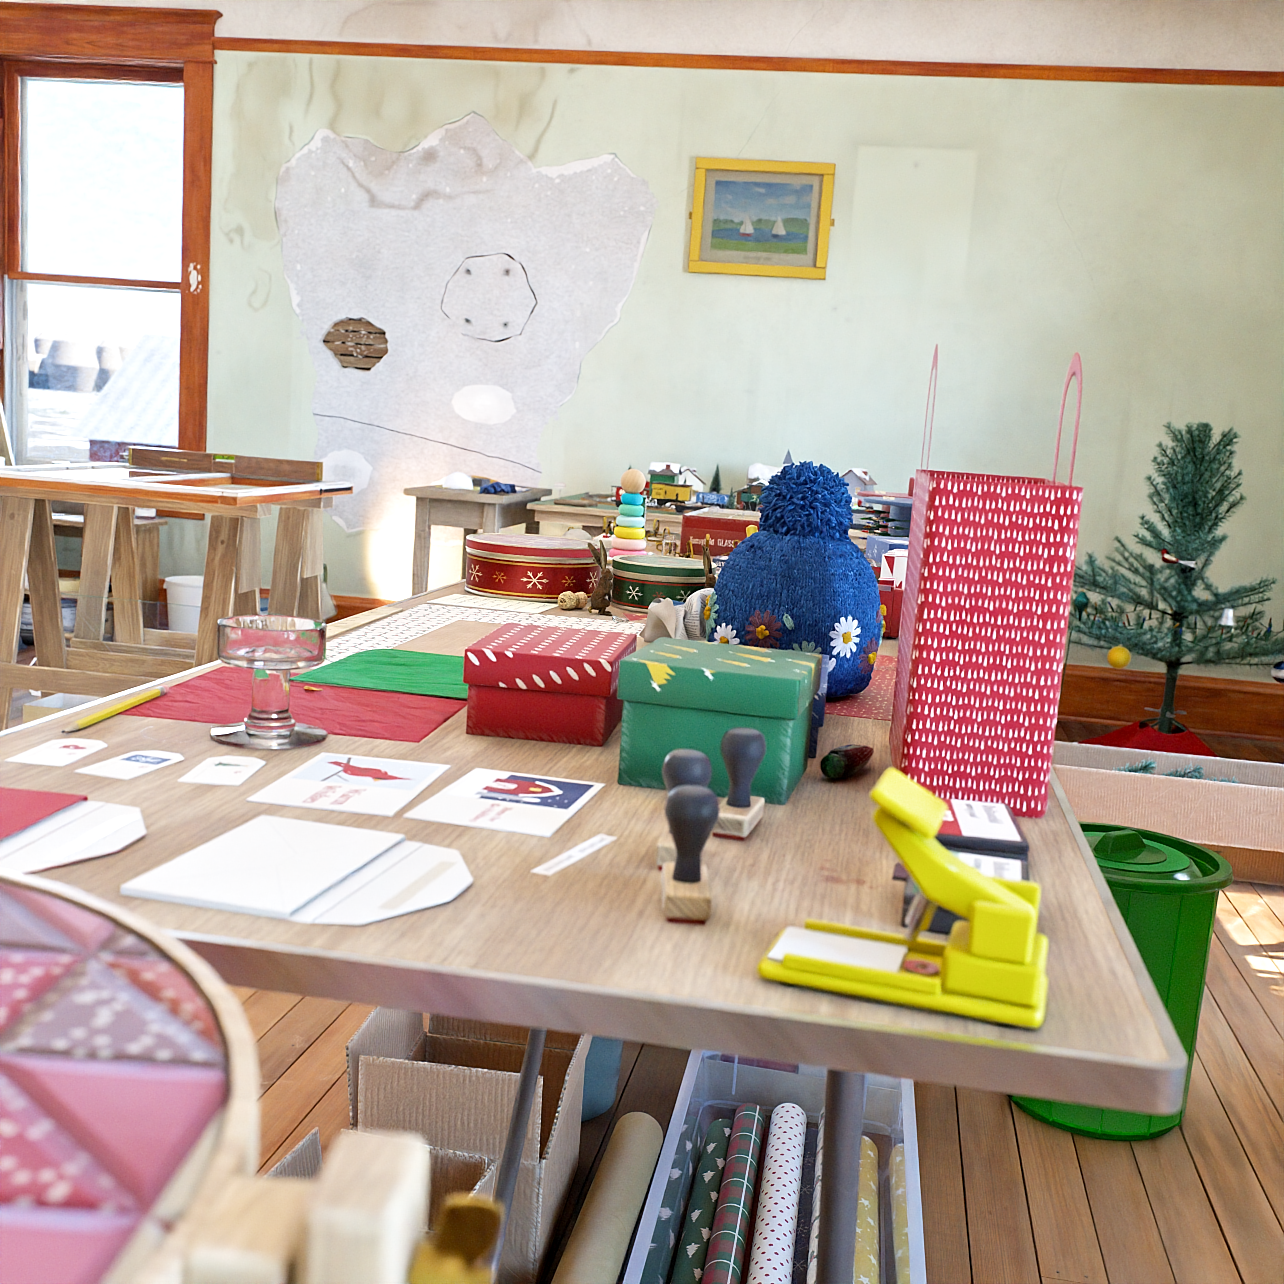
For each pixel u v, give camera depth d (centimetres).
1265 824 347.5
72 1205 33.8
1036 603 100.3
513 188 551.0
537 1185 165.6
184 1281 31.8
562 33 540.0
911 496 312.2
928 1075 63.9
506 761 107.9
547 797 98.2
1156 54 508.2
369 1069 164.5
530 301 555.3
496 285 556.5
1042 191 520.4
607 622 183.5
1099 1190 200.8
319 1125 203.0
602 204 546.4
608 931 74.0
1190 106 508.7
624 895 79.7
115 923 51.6
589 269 550.6
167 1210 33.9
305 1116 205.5
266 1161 192.9
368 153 558.1
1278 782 376.5
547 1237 173.5
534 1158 164.6
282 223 567.5
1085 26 510.6
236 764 101.2
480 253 556.3
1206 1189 203.5
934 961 70.3
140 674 420.4
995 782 102.5
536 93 544.6
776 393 545.5
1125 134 513.4
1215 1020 264.3
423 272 560.9
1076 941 77.6
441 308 561.3
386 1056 179.9
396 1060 163.9
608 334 552.6
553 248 551.5
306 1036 230.6
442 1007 67.3
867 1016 65.6
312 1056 223.9
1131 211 516.6
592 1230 169.8
